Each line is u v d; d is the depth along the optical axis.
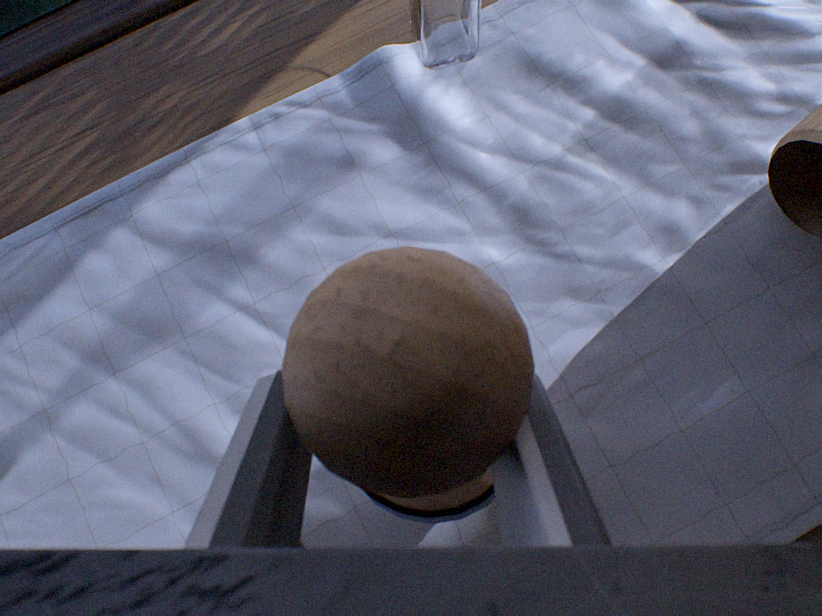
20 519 0.309
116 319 0.330
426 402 0.088
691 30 0.350
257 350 0.322
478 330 0.092
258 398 0.118
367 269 0.096
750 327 0.310
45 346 0.329
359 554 0.067
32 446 0.317
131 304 0.331
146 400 0.319
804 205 0.313
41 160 0.356
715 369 0.307
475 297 0.095
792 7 0.350
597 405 0.306
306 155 0.345
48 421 0.319
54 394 0.322
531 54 0.352
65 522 0.307
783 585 0.064
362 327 0.090
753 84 0.340
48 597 0.062
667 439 0.300
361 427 0.090
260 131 0.350
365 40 0.361
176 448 0.312
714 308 0.314
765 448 0.297
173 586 0.063
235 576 0.064
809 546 0.068
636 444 0.301
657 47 0.349
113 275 0.335
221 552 0.067
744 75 0.342
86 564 0.066
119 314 0.330
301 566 0.066
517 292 0.321
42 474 0.313
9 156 0.358
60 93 0.365
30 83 0.368
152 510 0.306
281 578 0.064
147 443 0.314
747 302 0.313
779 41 0.345
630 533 0.292
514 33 0.356
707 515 0.292
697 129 0.336
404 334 0.089
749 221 0.323
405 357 0.089
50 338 0.329
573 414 0.306
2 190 0.353
